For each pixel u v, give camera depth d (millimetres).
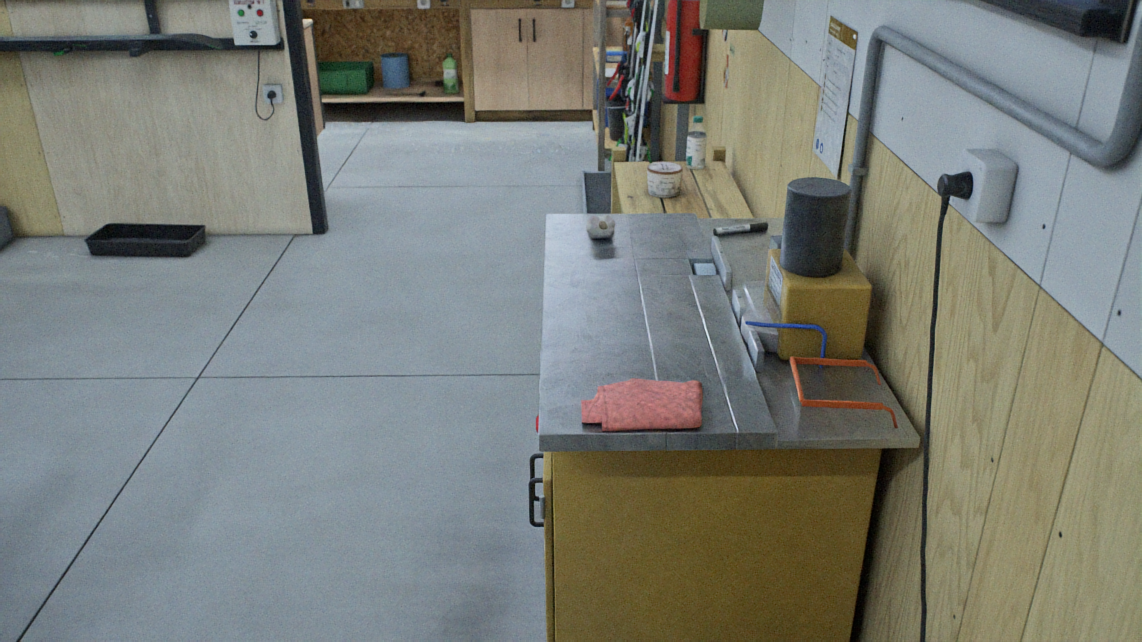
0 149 4507
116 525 2686
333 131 6430
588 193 5140
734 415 1533
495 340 3686
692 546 1740
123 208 4642
